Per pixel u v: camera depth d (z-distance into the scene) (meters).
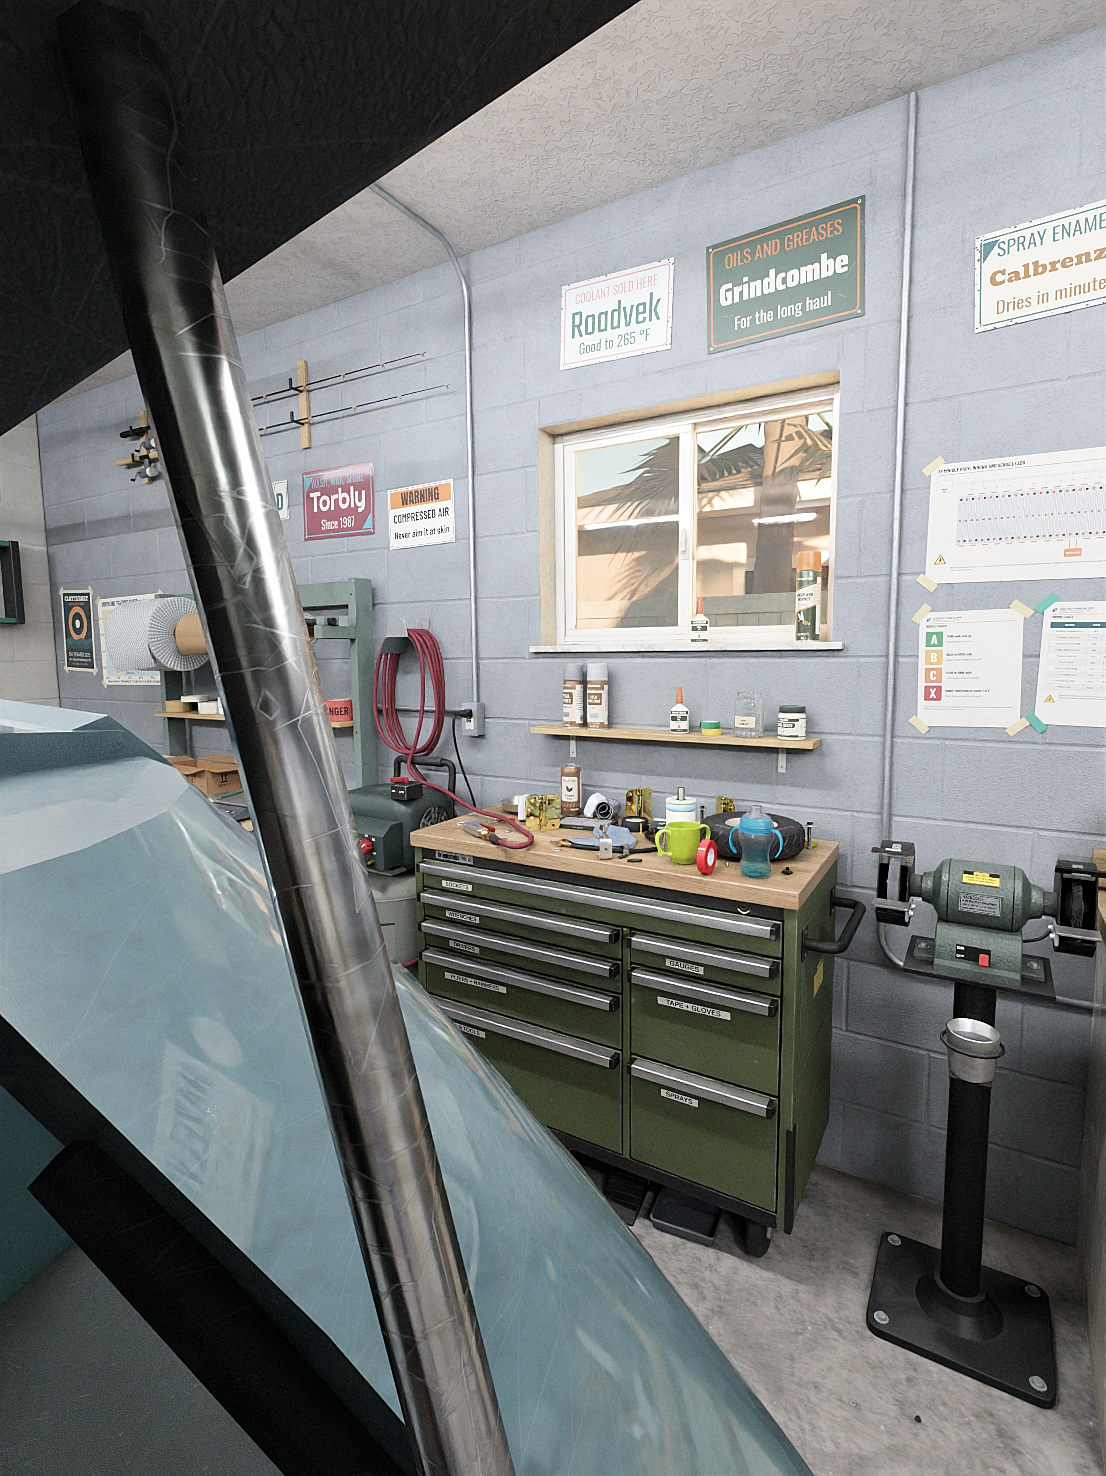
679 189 2.014
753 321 1.944
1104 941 1.452
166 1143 0.087
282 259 2.412
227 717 0.059
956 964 1.467
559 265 2.222
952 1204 1.557
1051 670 1.682
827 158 1.819
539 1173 0.148
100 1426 0.470
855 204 1.794
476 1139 0.135
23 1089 0.102
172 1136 0.088
